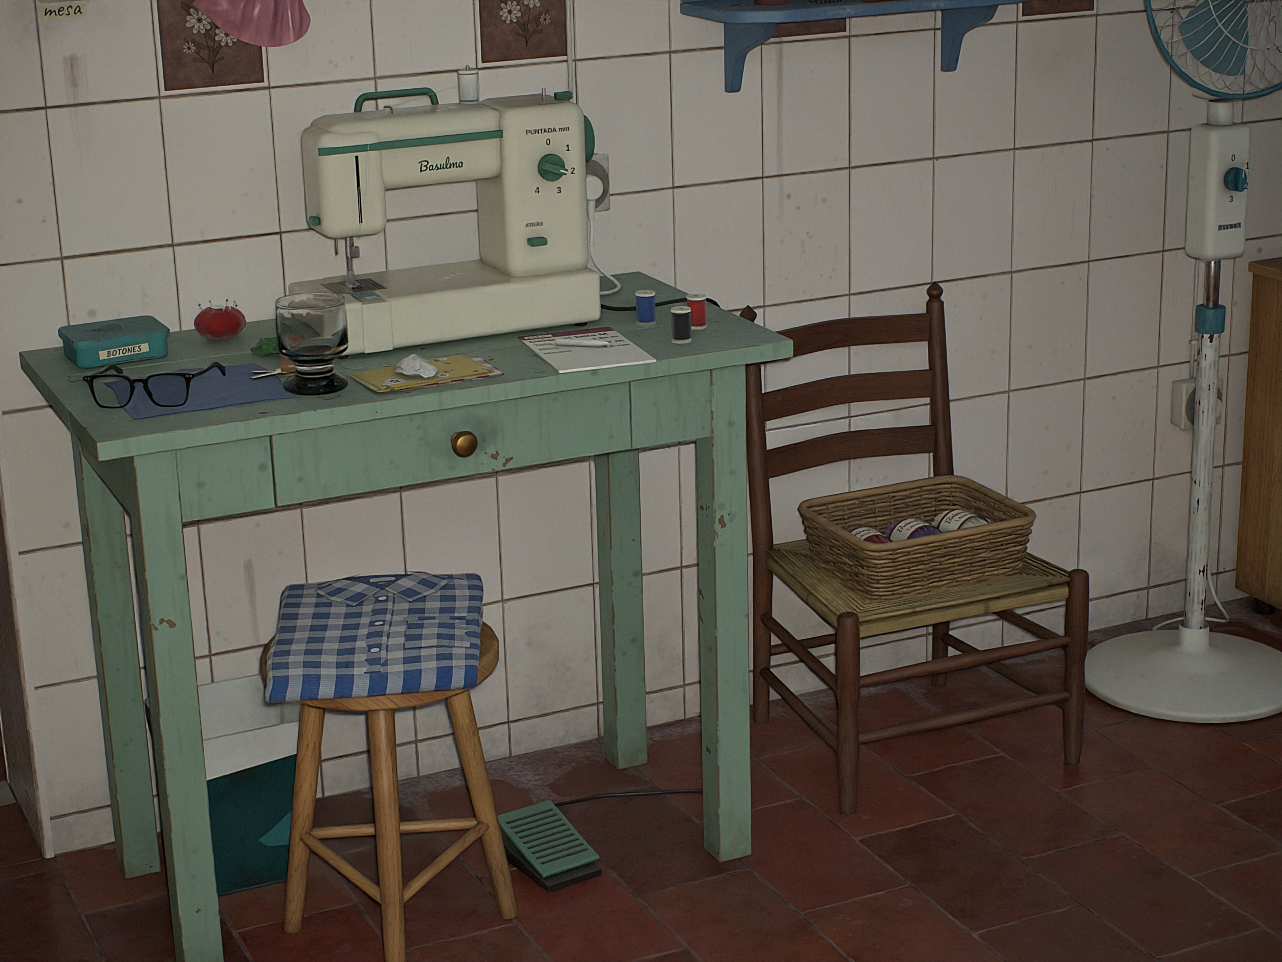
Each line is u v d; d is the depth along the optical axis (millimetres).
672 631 3651
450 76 3241
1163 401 3949
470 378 2848
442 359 2919
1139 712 3669
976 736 3618
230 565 3301
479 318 3022
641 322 3096
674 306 3196
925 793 3426
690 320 2998
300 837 3012
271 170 3168
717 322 3102
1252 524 4021
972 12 3468
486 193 3092
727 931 3045
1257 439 3973
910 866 3206
